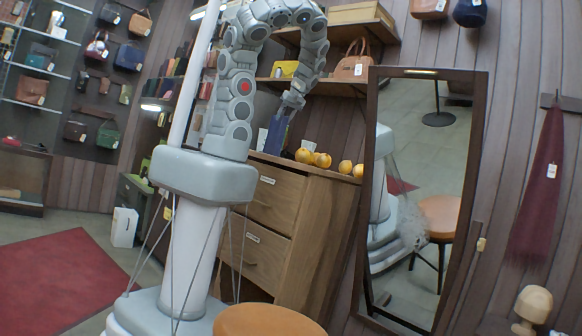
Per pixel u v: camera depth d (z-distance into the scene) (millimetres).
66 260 1617
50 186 2339
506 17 1175
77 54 2289
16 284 1160
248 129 1119
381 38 1551
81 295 1346
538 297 838
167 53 2854
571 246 900
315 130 1846
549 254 956
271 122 1508
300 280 1338
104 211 2721
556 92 934
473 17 1148
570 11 959
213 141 1086
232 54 1054
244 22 991
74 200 2508
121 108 2663
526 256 962
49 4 2008
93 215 2571
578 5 927
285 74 1907
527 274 1001
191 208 1040
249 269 1379
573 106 943
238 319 817
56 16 1940
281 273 1267
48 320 1047
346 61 1589
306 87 1352
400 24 1560
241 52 1056
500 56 1190
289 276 1283
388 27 1435
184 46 2758
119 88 2613
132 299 1071
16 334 862
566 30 978
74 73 2310
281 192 1322
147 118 2767
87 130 2489
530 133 1077
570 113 963
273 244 1306
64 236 1919
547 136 977
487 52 1233
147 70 2759
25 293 1136
